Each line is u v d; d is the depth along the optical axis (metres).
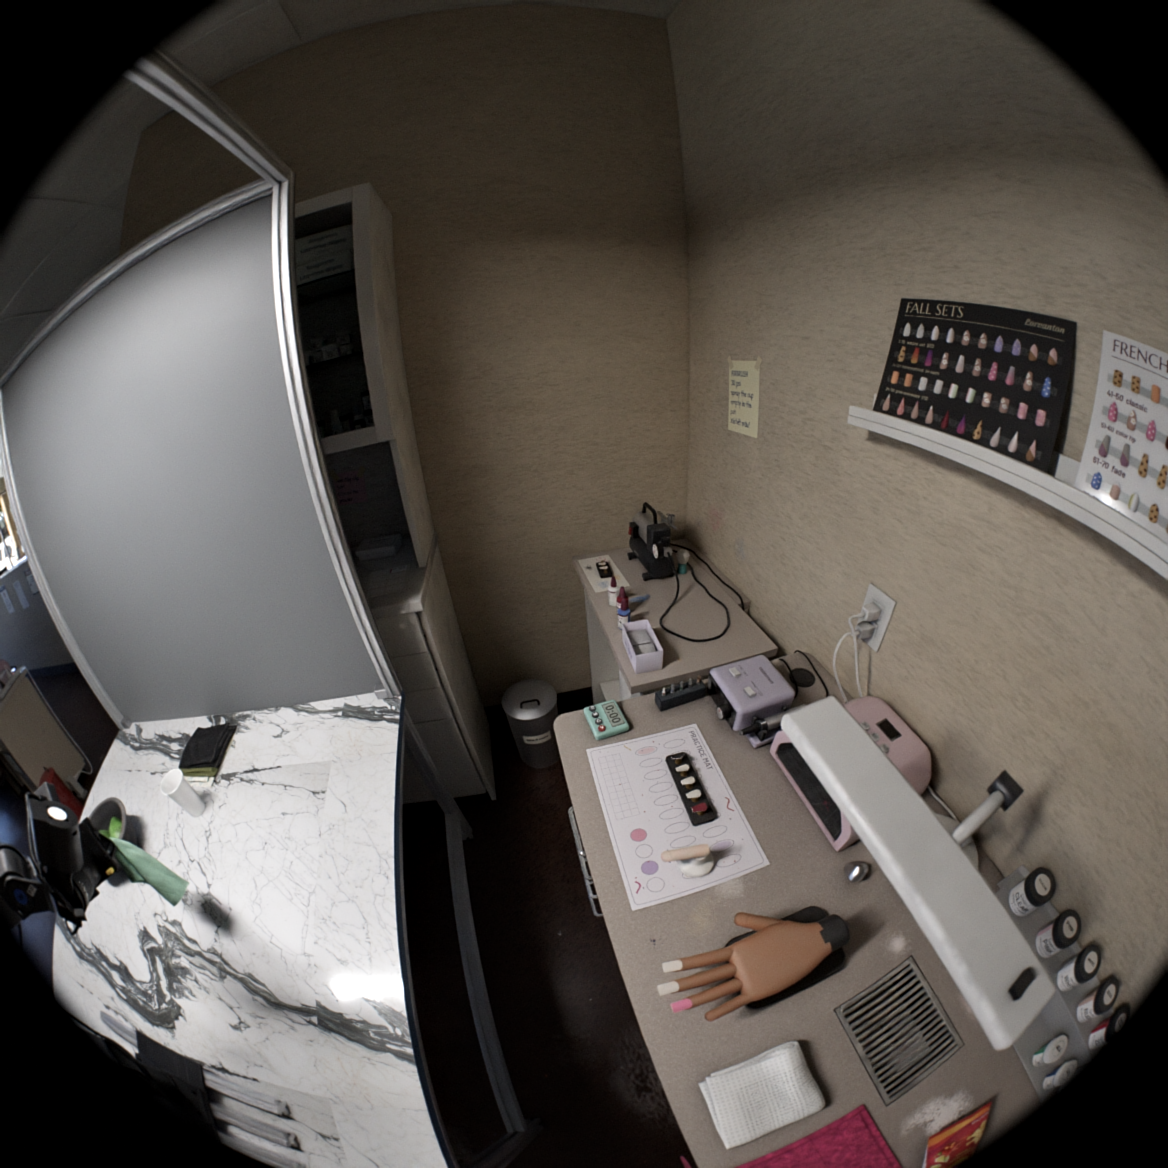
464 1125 0.346
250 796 0.584
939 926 0.136
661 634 1.012
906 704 0.605
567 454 1.245
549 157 0.785
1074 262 0.159
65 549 0.420
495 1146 0.213
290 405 0.537
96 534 0.461
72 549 0.433
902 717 0.614
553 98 0.673
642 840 0.543
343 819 0.585
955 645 0.497
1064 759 0.284
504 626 1.480
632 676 0.890
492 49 0.519
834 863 0.463
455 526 1.258
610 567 1.312
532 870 1.123
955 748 0.490
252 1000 0.238
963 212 0.275
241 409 0.525
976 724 0.451
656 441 1.296
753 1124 0.145
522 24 0.469
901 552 0.593
